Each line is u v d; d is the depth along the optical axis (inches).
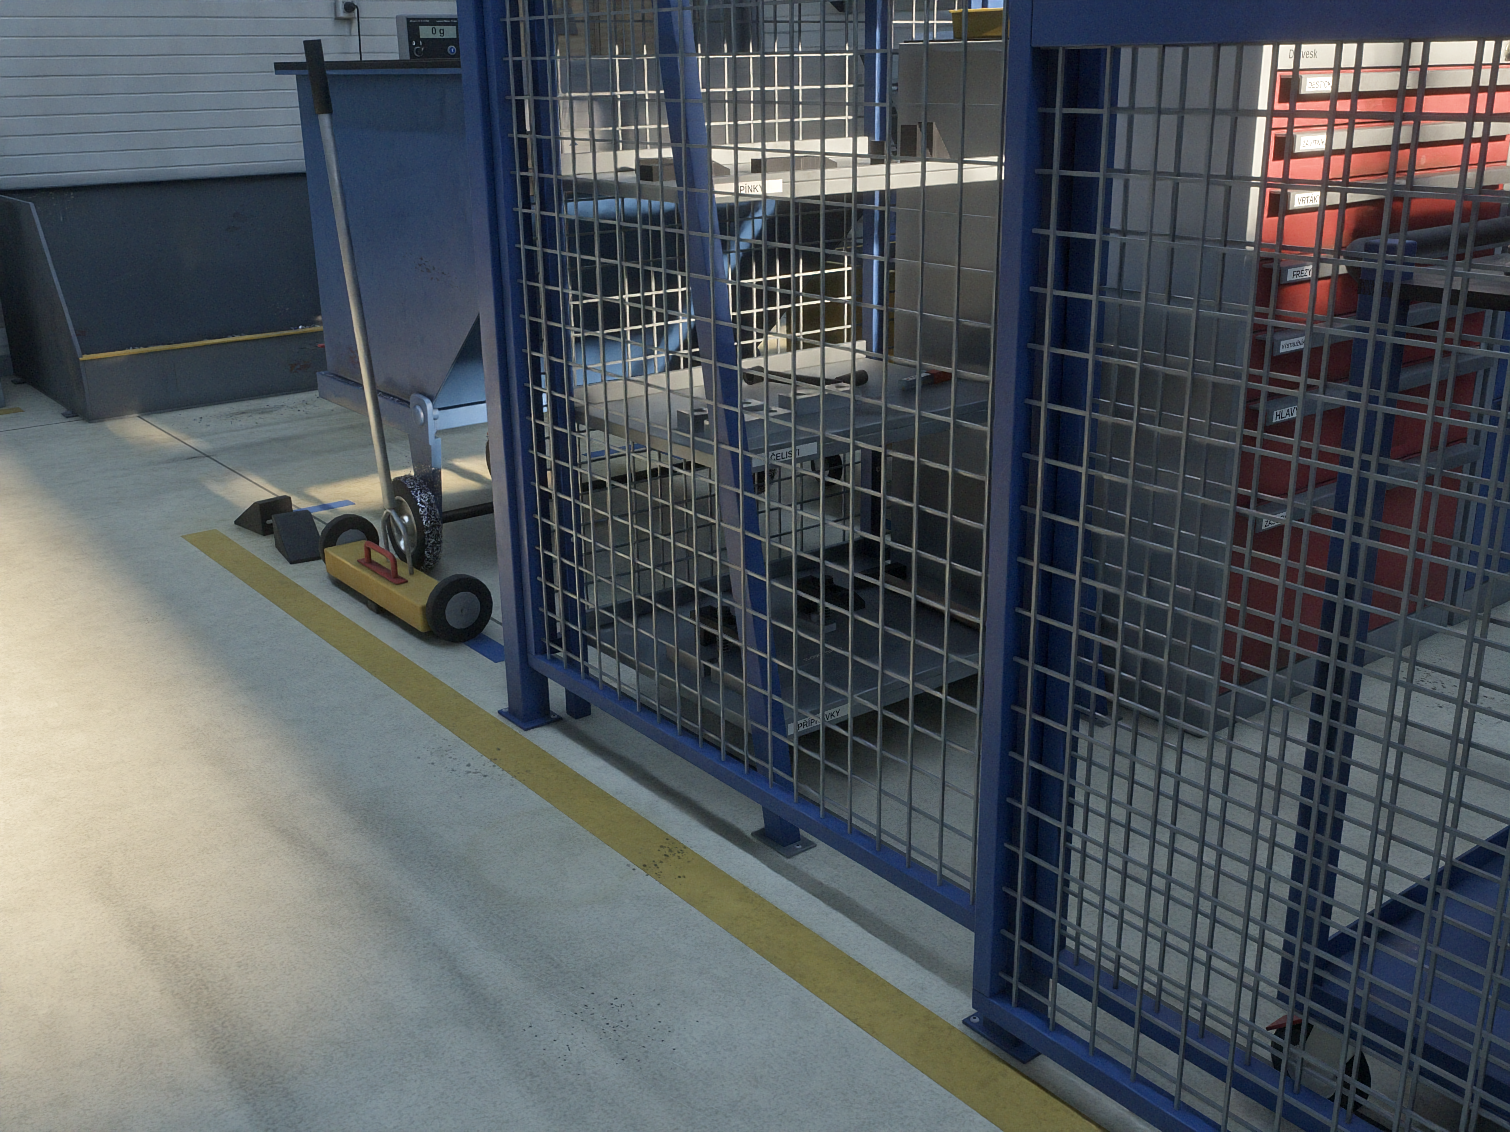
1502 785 41.21
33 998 66.03
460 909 72.44
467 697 96.67
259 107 213.25
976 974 60.33
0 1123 58.22
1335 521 49.18
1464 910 60.47
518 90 82.18
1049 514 52.56
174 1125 57.95
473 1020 64.02
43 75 195.37
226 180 211.73
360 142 115.78
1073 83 49.38
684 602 96.98
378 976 67.22
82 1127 57.92
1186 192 81.99
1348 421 48.05
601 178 81.41
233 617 111.41
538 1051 61.94
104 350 207.30
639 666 87.79
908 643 89.69
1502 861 64.06
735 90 64.28
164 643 106.58
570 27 238.87
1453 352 41.46
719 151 89.91
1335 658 44.49
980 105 53.52
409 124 108.46
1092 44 46.35
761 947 68.91
